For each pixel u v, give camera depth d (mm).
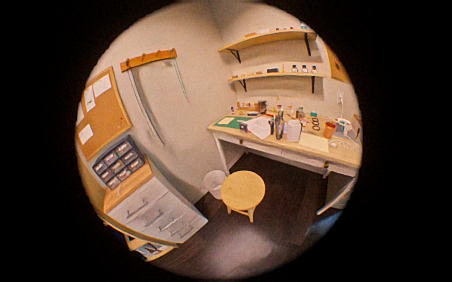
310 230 376
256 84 921
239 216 787
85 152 226
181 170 828
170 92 622
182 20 425
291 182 907
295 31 258
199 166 974
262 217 710
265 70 767
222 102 1018
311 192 692
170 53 496
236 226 703
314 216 469
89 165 253
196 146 900
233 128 761
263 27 473
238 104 1122
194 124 836
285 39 438
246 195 573
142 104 504
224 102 1039
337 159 252
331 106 482
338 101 401
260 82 878
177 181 814
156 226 398
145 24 250
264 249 431
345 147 257
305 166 946
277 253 346
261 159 1360
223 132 775
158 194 407
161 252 426
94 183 246
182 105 717
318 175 799
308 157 413
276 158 1240
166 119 652
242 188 626
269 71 661
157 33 369
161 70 523
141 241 314
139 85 453
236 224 721
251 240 546
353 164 164
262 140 557
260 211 770
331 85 395
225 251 500
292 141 460
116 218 213
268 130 609
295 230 465
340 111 421
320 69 401
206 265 375
